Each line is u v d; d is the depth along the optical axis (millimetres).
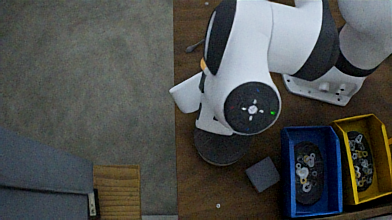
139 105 1692
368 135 708
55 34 1827
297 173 679
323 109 733
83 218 350
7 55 1809
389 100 733
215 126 546
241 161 710
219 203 688
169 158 1617
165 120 1667
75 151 1639
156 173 1599
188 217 682
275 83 753
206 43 446
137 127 1662
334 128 683
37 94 1731
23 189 226
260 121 390
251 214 679
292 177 618
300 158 689
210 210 685
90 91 1722
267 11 393
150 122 1667
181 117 740
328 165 685
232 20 387
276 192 689
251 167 684
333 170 653
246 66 379
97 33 1813
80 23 1837
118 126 1667
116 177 650
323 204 673
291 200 607
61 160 294
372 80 748
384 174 645
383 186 651
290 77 746
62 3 1886
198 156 716
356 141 689
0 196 191
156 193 1574
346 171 637
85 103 1705
